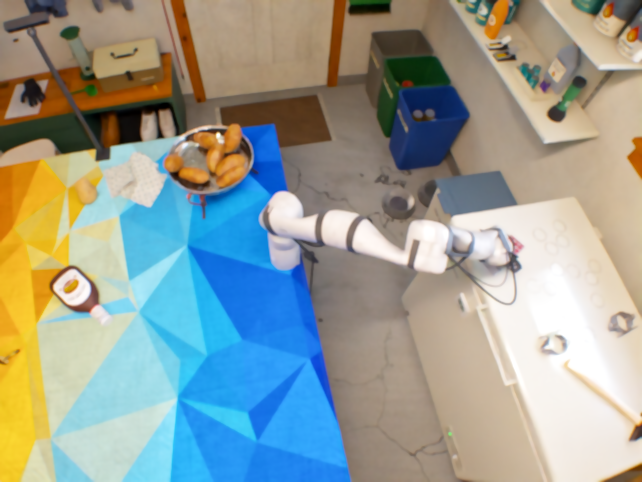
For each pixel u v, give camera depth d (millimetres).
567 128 1373
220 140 1414
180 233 1355
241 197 1436
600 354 1171
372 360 1976
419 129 2196
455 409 1615
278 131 2659
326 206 2397
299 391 1131
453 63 2311
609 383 1128
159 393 1106
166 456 1028
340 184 2480
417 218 2389
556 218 1410
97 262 1288
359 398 1886
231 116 2707
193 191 1256
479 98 2124
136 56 2068
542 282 1283
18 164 1466
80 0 1952
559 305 1246
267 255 1332
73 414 1060
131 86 2177
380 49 2639
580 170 1518
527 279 1286
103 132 2469
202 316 1221
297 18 2371
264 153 1538
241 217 1397
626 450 1034
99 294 1236
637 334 1207
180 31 2256
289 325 1222
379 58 2462
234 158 1305
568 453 1030
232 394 1117
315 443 1066
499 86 1931
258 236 1364
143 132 2506
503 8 1479
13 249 1292
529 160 1818
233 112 2726
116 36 2194
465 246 894
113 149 1518
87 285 1189
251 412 1097
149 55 2075
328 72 2794
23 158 2254
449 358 1606
